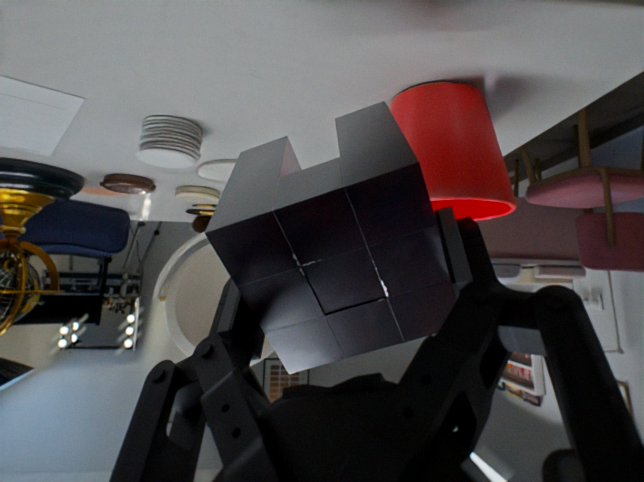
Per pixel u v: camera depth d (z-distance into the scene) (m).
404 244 0.143
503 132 0.409
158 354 3.856
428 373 0.103
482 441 3.550
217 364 0.138
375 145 0.152
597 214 1.673
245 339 0.156
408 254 0.145
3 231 0.558
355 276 0.150
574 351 0.098
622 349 2.084
